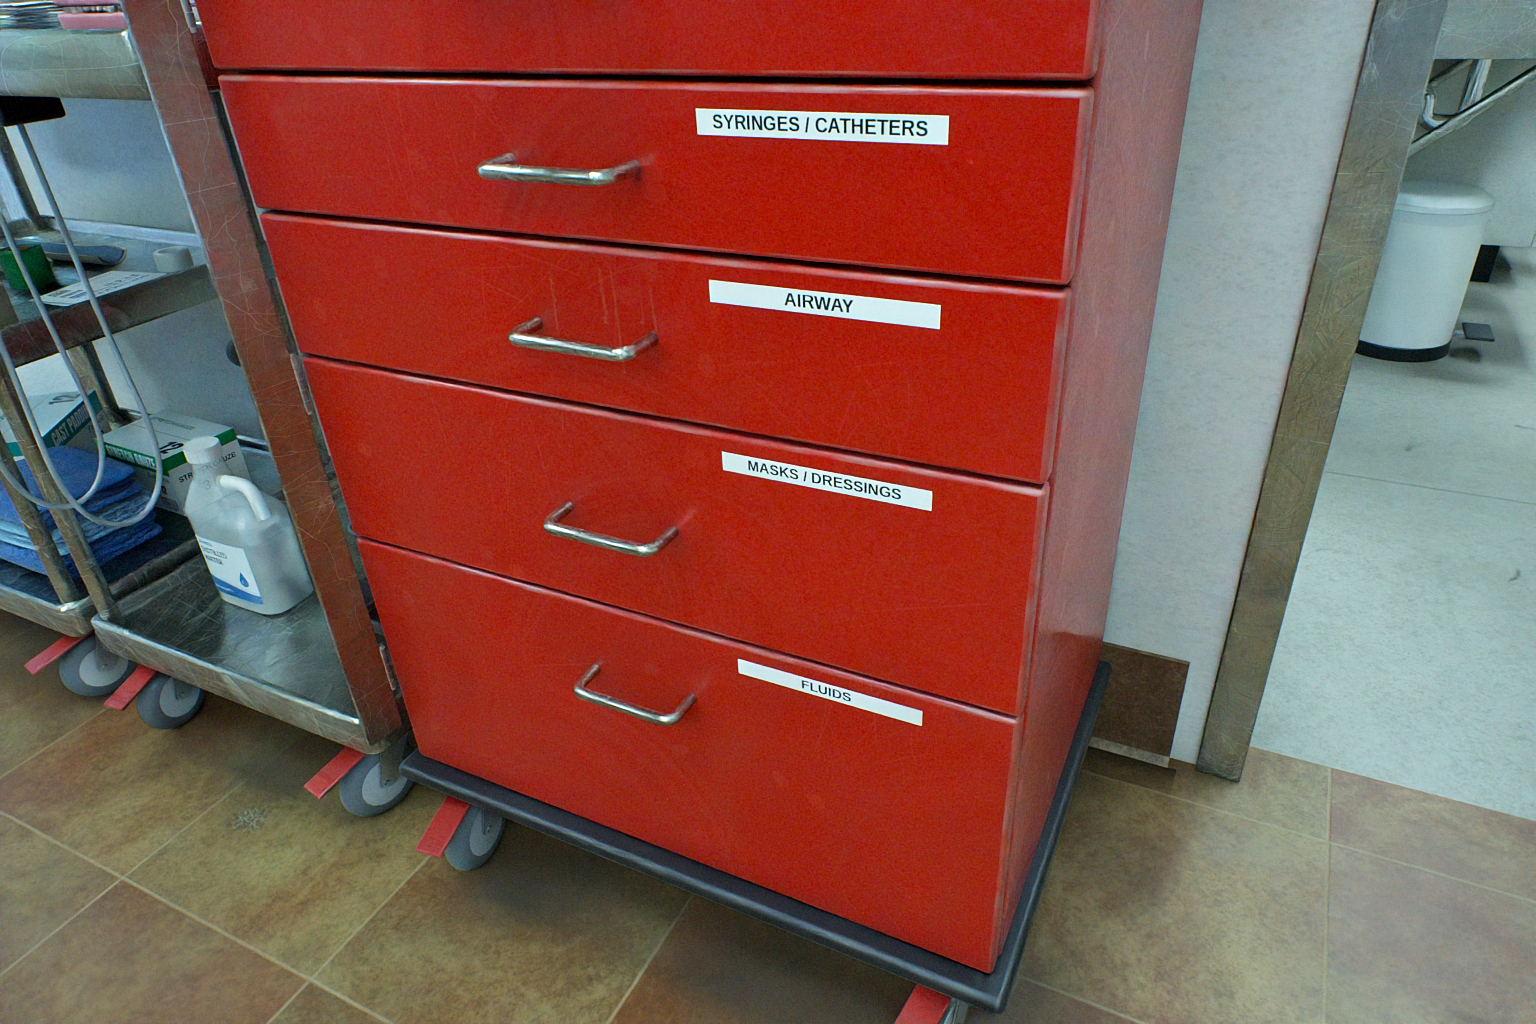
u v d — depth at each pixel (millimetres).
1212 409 1001
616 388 697
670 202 606
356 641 967
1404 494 1738
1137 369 909
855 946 850
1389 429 1954
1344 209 859
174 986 1014
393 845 1161
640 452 715
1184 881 1067
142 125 1528
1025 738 709
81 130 1600
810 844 840
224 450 1573
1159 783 1189
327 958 1034
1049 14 466
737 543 715
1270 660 1090
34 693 1436
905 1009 851
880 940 852
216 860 1154
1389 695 1302
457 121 650
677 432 691
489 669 933
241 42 702
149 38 691
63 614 1303
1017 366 556
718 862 914
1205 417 1008
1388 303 2199
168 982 1019
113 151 1589
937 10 487
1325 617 1450
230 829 1194
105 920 1088
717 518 712
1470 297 2572
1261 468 1007
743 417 659
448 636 938
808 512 672
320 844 1167
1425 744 1224
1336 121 841
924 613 668
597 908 1072
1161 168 777
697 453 692
